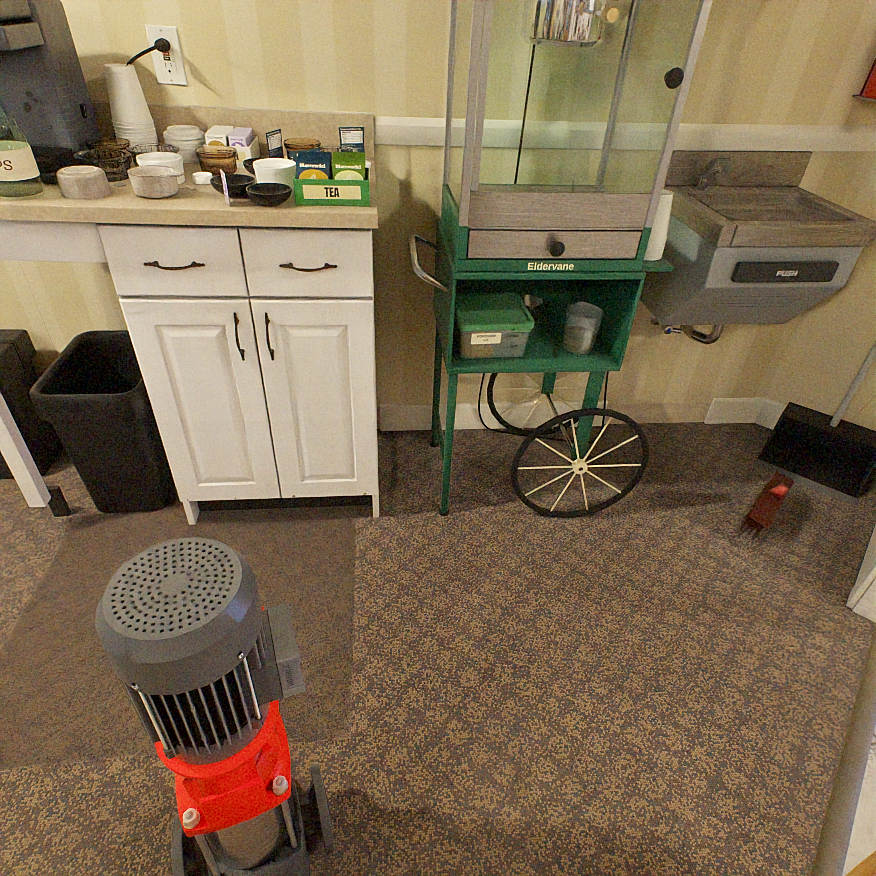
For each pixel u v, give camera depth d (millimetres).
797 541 1768
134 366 1802
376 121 1530
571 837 1125
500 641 1451
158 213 1158
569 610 1533
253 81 1466
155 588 645
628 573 1640
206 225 1225
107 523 1712
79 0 1351
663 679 1390
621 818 1154
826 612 1567
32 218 1145
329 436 1552
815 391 2089
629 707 1332
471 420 2131
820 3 1487
